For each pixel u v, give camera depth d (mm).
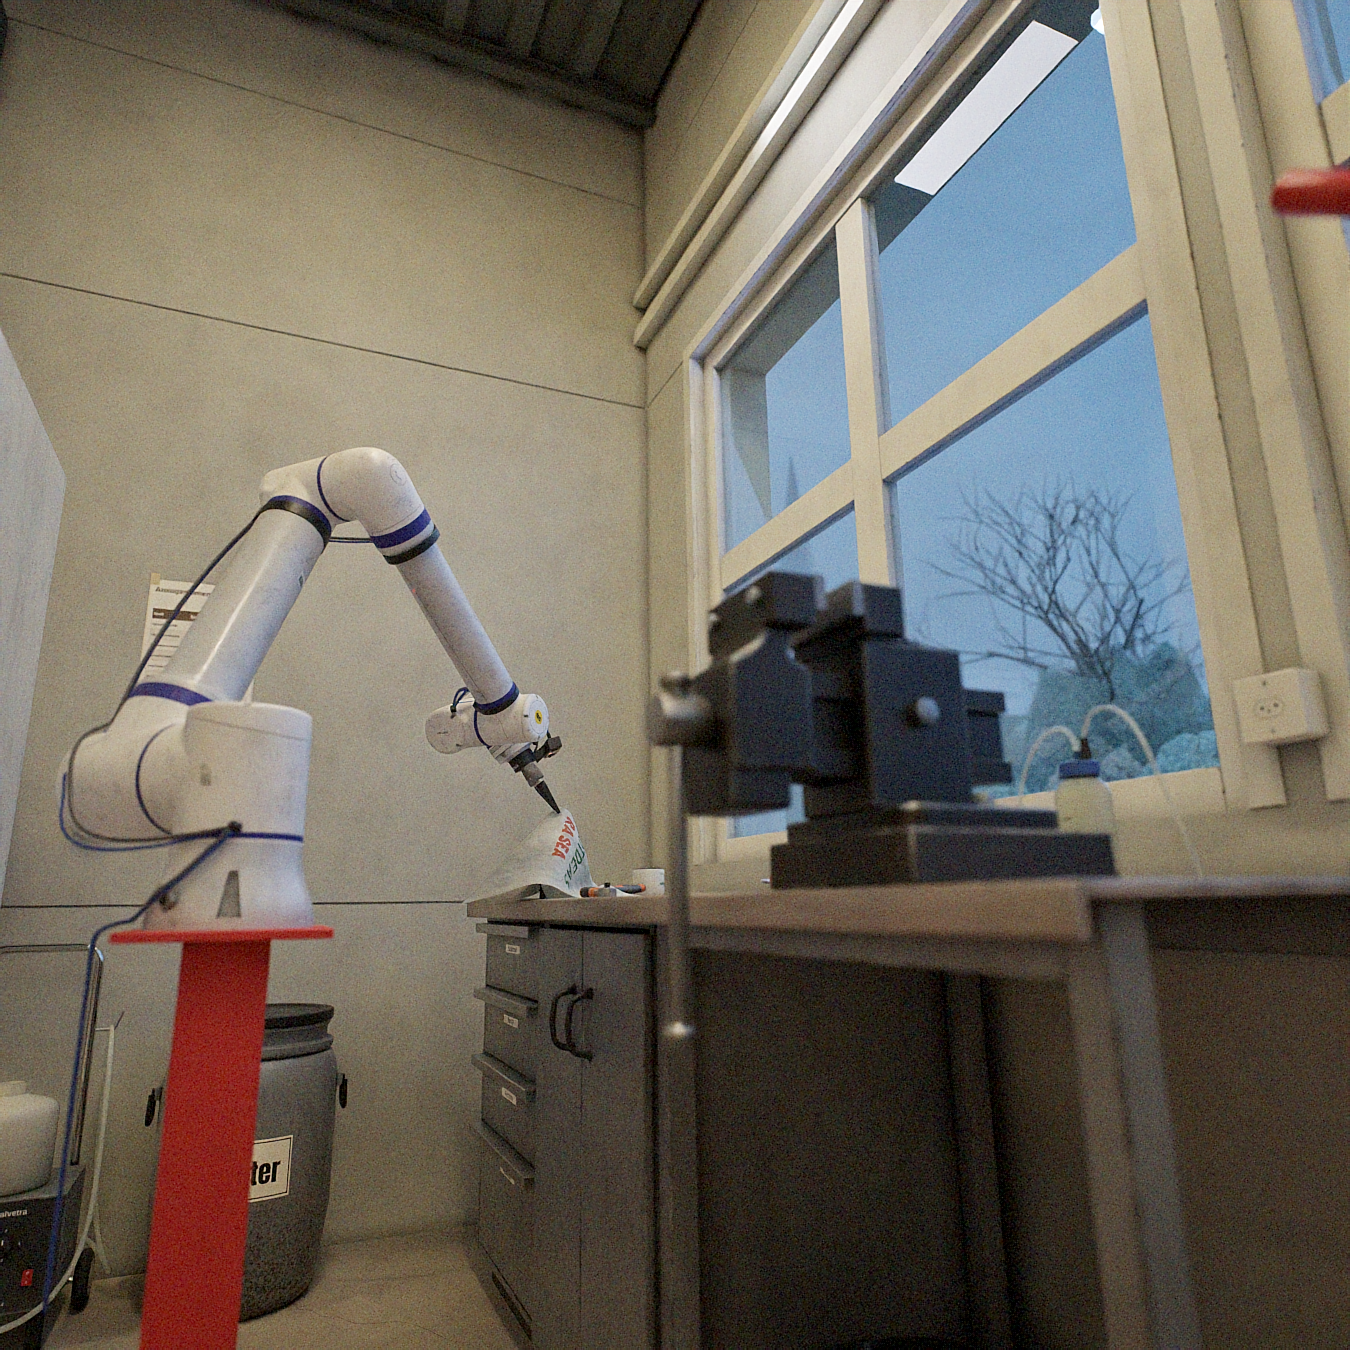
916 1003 1558
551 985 1804
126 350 2807
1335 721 1129
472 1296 2156
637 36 3447
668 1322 1250
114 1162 2347
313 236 3131
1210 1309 1216
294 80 3236
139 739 1242
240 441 2880
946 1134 1524
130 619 2644
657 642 3202
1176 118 1418
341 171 3228
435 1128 2657
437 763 2895
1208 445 1318
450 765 2909
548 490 3264
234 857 1135
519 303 3391
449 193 3380
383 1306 2108
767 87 2645
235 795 1152
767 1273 1355
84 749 1277
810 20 2438
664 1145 1309
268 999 2564
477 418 3219
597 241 3593
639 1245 1316
